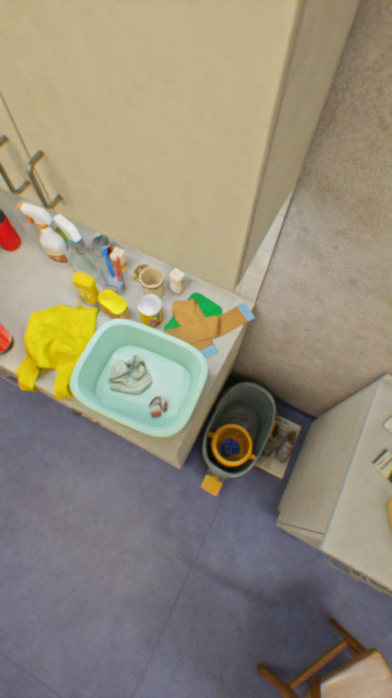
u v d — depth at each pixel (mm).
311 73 440
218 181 476
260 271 1150
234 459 1838
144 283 1311
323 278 1049
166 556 1812
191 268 687
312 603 1744
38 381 1213
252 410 2084
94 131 508
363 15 535
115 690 1616
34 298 1330
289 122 451
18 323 1292
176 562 1802
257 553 1820
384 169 707
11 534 1842
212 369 1235
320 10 349
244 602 1743
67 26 395
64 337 1222
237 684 1627
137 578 1776
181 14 331
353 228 856
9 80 505
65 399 1192
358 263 939
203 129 421
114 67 409
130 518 1874
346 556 1118
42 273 1371
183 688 1620
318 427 1860
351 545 1129
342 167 744
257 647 1678
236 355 1817
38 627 1699
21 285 1350
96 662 1652
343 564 1806
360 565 1109
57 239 1270
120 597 1746
